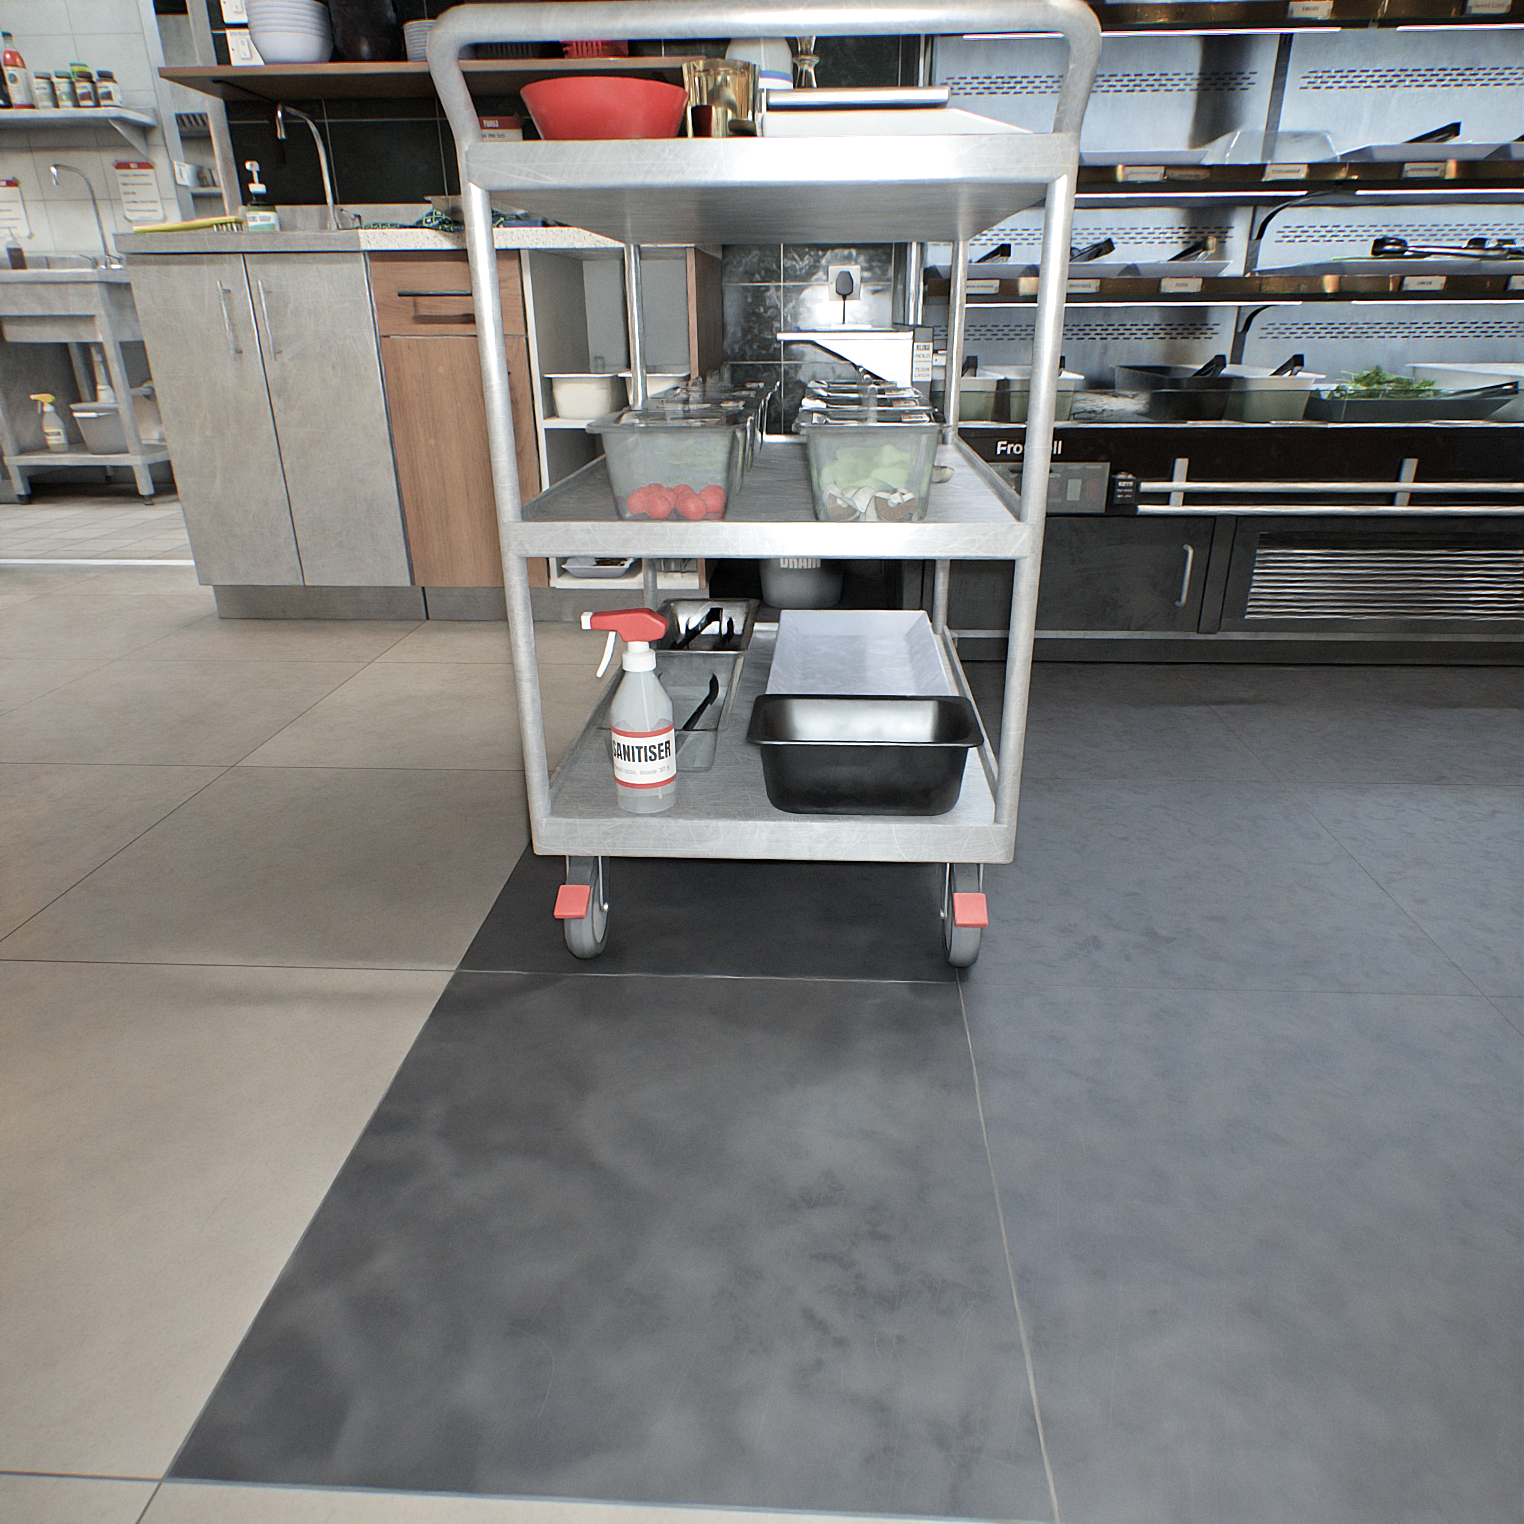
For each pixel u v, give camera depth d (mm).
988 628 2292
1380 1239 888
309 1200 935
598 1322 820
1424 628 2243
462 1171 965
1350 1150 983
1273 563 2210
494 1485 706
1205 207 2623
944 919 1312
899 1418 747
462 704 2128
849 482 1277
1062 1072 1086
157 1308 834
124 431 4392
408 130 2760
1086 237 2662
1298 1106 1037
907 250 2301
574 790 1283
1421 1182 946
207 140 8130
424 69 2445
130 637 2591
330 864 1509
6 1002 1209
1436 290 2180
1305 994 1207
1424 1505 690
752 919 1365
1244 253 2658
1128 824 1611
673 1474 712
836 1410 753
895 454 1276
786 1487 704
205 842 1575
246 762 1857
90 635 2609
